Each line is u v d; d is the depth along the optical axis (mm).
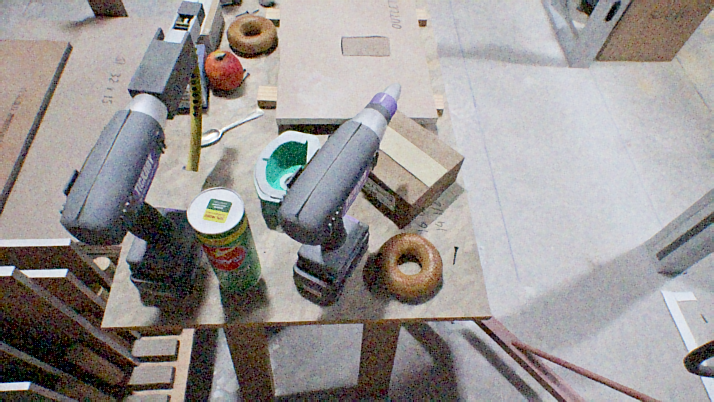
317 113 842
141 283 637
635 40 2212
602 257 1705
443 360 1465
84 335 939
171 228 635
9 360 836
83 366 964
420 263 730
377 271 698
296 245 733
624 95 2183
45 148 1180
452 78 2175
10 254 910
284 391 1386
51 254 918
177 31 627
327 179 489
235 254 591
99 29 1434
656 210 1835
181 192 773
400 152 757
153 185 777
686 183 1918
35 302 784
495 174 1882
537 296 1604
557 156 1955
